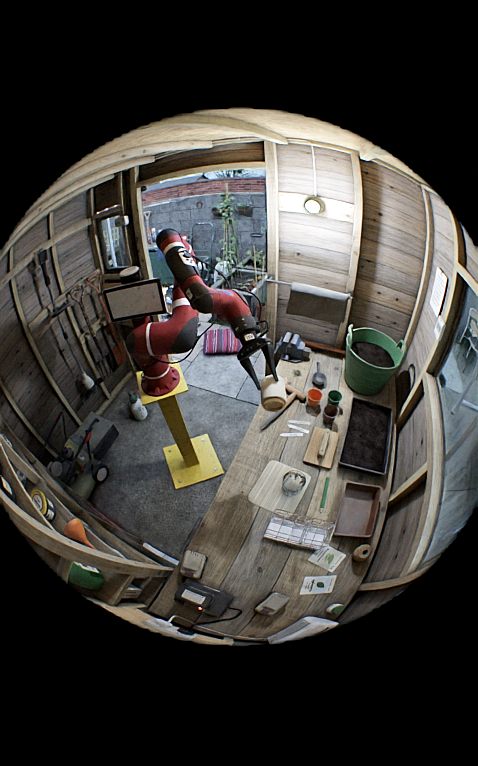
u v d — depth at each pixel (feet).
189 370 8.675
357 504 2.673
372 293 3.804
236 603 1.816
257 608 1.623
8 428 2.443
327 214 3.124
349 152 1.891
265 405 2.614
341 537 2.381
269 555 2.331
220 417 7.248
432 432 2.064
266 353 2.668
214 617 1.608
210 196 10.584
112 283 5.844
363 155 1.485
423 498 1.833
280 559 2.278
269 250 3.937
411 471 2.515
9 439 2.295
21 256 2.886
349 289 3.830
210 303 2.567
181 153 2.920
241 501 2.879
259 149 2.585
